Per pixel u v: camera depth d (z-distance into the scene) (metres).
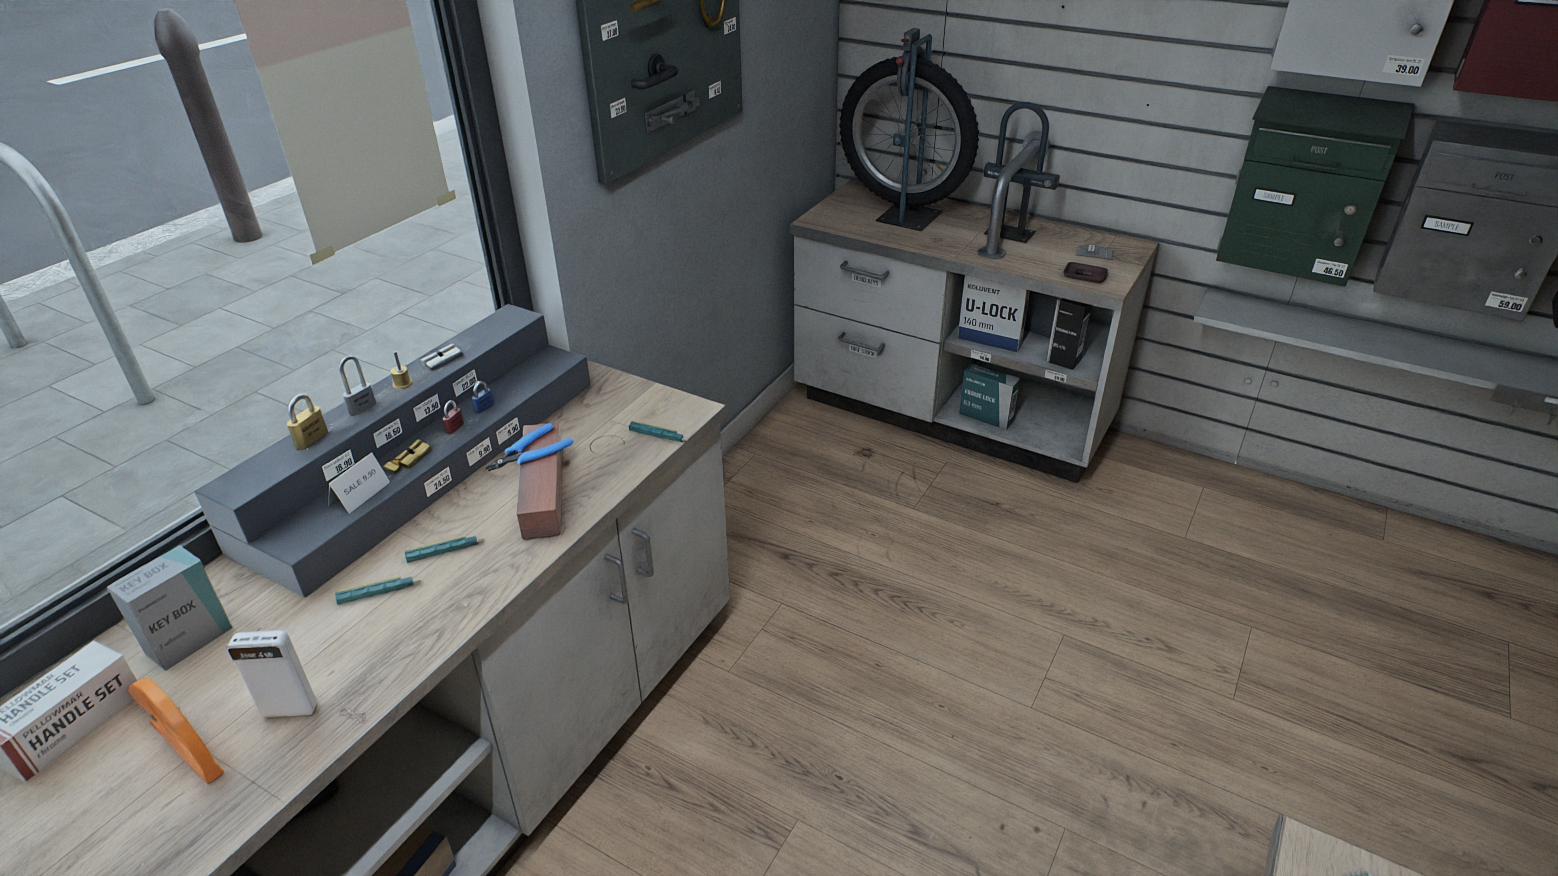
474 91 1.819
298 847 1.537
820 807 1.969
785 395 3.162
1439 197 2.153
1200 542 2.592
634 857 1.887
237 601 1.551
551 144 1.912
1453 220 2.160
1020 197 2.773
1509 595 2.436
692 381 2.641
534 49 1.804
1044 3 2.481
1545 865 1.877
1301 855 0.905
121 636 1.495
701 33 2.195
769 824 1.940
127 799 1.272
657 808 1.970
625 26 1.969
